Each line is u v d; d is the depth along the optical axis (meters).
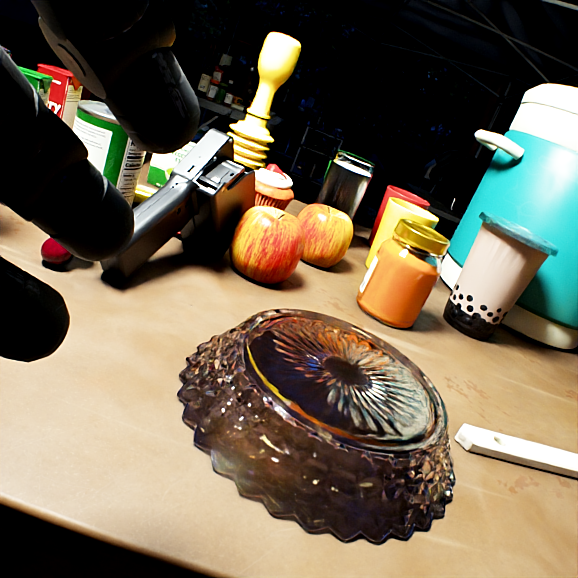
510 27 3.865
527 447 0.356
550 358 0.609
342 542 0.229
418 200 0.766
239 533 0.214
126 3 0.097
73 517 0.189
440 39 4.618
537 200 0.593
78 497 0.198
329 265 0.579
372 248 0.650
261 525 0.222
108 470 0.218
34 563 0.225
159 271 0.421
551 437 0.409
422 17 4.337
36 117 0.103
